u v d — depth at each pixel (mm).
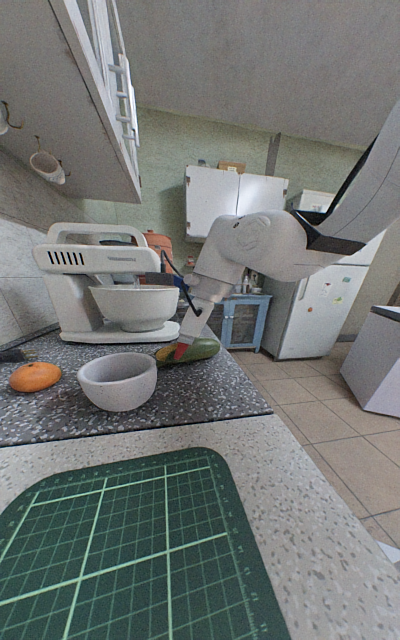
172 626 93
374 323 1339
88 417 230
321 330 1764
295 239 184
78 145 472
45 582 106
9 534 125
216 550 120
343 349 2372
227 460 181
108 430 213
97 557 116
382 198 184
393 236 1983
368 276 2174
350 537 129
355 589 108
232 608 99
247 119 1395
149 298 414
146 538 124
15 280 495
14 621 94
